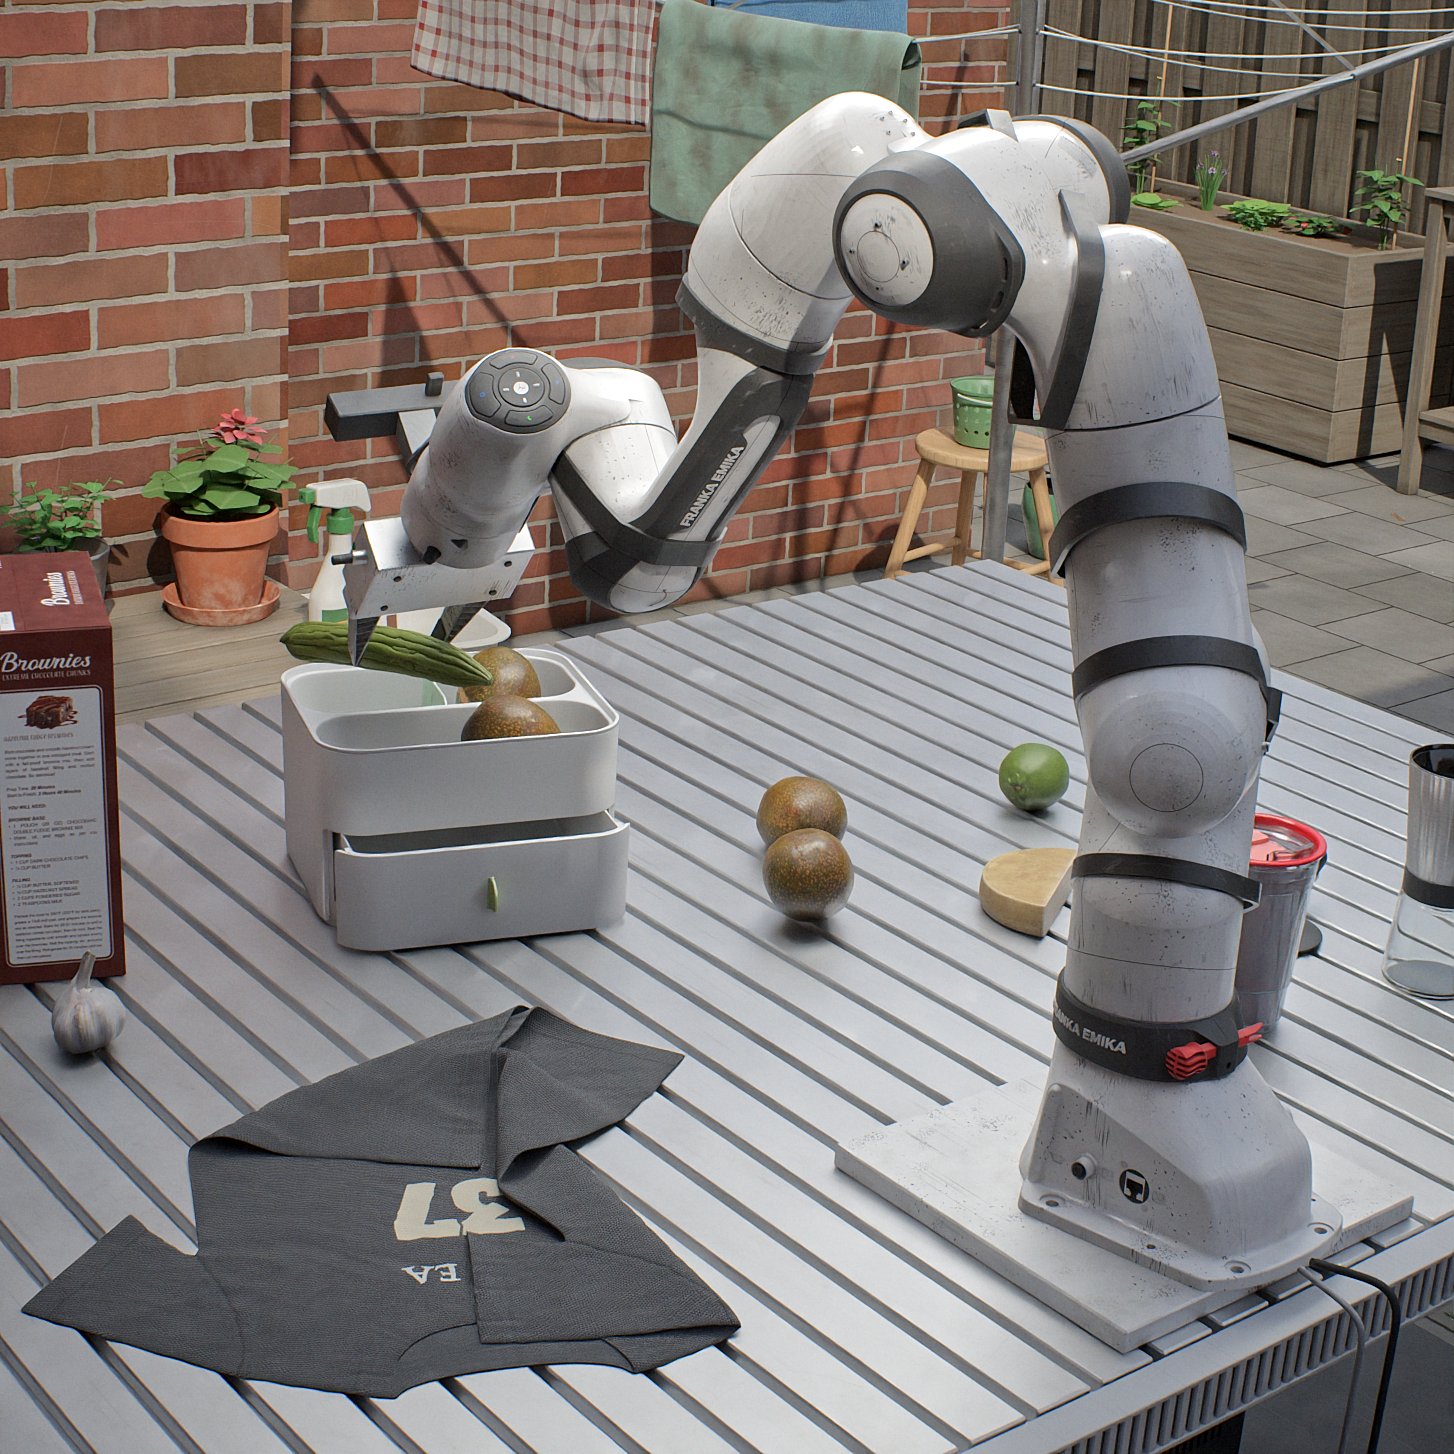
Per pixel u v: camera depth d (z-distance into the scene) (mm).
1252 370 7435
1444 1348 2709
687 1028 1925
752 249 1642
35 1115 1738
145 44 3132
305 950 2022
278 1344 1497
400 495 5232
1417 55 4138
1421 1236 1688
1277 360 7355
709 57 4011
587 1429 1442
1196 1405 1530
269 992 1940
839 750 2491
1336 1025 1978
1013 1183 1697
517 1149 1692
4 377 3140
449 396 1790
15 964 1917
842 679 2685
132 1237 1597
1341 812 2409
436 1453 1411
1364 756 2546
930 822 2331
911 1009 1974
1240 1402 1567
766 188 1625
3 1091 1766
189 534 3177
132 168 3170
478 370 1768
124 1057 1827
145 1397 1450
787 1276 1608
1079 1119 1647
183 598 3249
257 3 3213
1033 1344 1557
